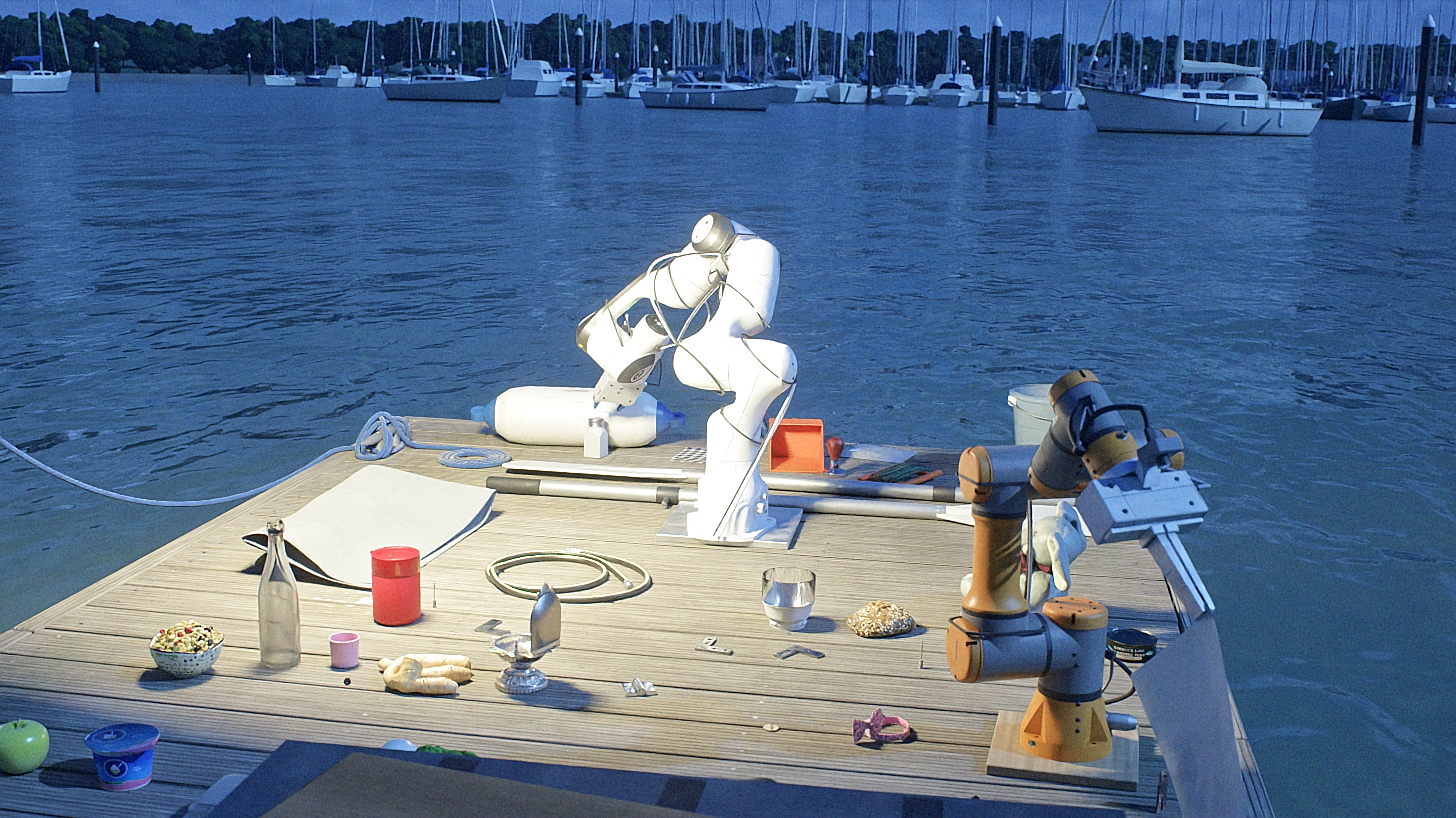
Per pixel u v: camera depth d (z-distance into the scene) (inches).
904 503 135.93
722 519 125.92
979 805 62.20
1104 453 70.92
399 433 156.21
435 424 168.71
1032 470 76.36
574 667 99.72
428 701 93.68
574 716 92.04
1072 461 74.17
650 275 141.56
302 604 110.27
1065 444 73.61
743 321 129.92
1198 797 69.11
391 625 106.53
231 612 108.21
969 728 91.58
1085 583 119.10
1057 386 73.43
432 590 114.13
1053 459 74.65
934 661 102.21
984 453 82.94
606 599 112.40
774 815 61.01
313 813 58.57
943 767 86.18
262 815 58.32
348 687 95.64
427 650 102.01
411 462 151.84
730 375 127.35
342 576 114.62
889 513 135.80
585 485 139.57
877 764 86.40
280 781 62.78
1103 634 85.58
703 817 59.14
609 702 94.29
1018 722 90.96
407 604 106.11
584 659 101.15
